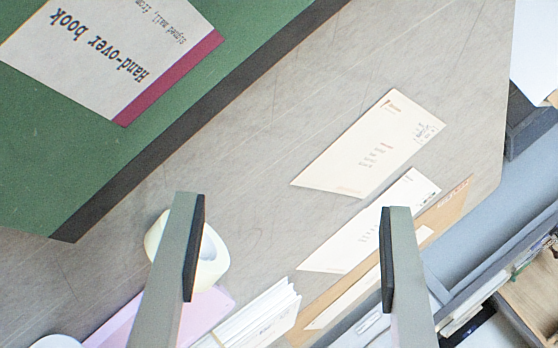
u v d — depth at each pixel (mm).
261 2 416
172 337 206
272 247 880
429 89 820
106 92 380
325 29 559
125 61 372
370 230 1119
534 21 1307
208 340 972
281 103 607
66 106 366
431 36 707
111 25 342
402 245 240
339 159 796
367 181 924
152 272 216
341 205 936
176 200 238
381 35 633
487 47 837
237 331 978
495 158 1324
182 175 585
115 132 416
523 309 3626
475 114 1020
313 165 758
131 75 384
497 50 868
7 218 403
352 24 582
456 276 3660
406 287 228
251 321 986
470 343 3611
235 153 621
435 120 915
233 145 606
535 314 3624
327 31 564
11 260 499
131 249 623
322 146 741
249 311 992
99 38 343
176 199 239
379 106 754
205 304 786
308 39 554
